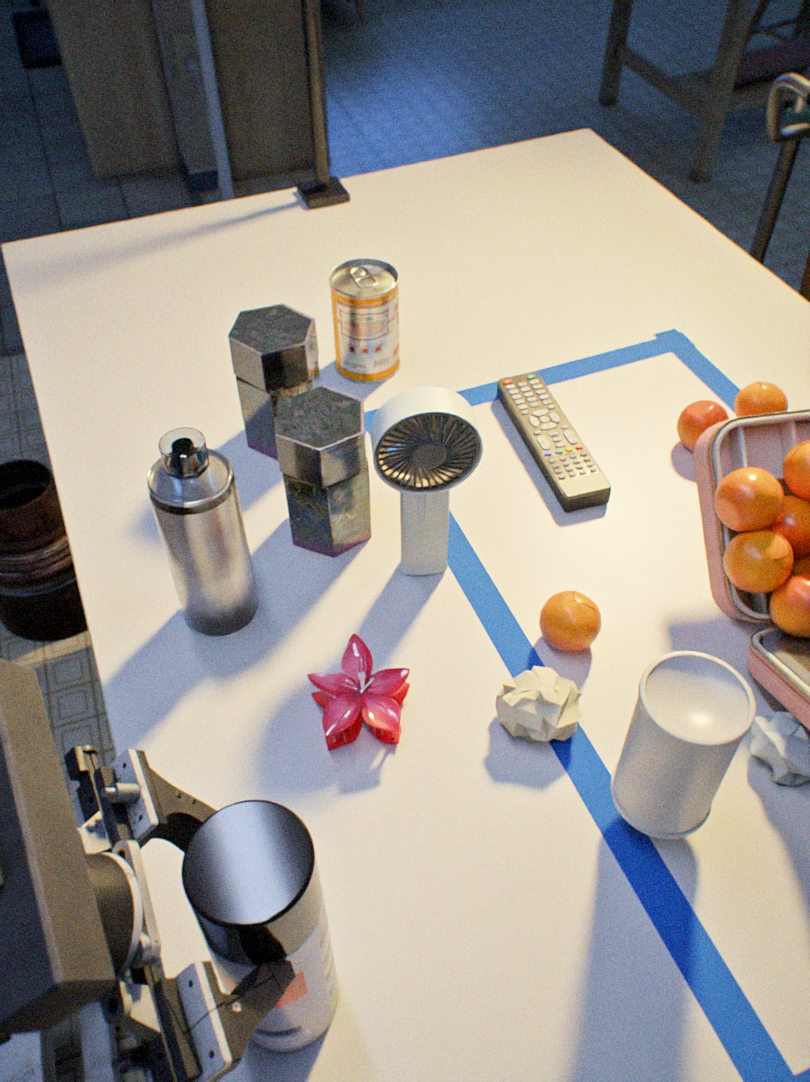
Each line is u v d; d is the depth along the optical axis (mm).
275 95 2907
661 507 887
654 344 1063
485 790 690
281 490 910
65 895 302
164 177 3079
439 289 1147
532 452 927
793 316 1096
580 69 3630
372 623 797
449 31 3920
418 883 643
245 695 749
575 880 644
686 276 1158
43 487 1777
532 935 619
